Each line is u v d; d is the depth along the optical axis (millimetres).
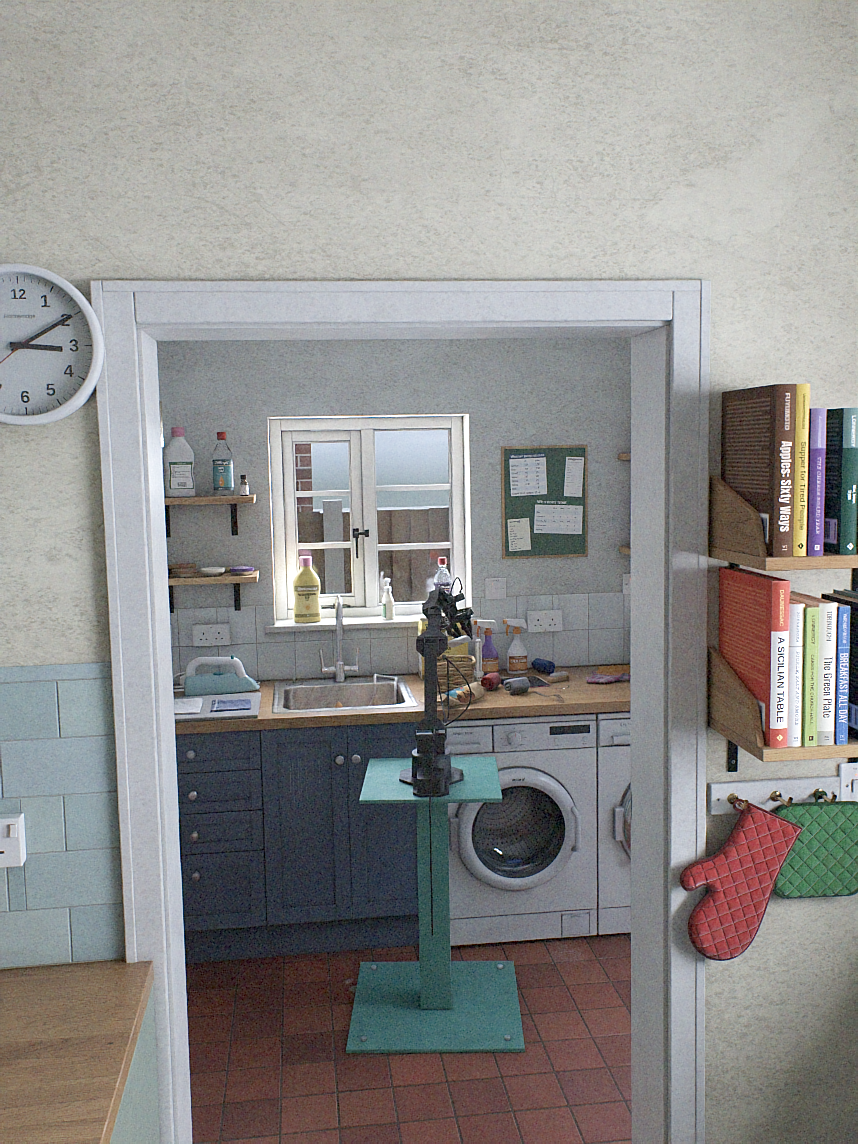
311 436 4286
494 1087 2983
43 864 1839
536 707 3707
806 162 1878
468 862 3722
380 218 1797
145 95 1731
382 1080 3026
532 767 3762
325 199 1783
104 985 1786
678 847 1970
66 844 1841
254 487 4116
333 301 1787
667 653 1944
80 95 1719
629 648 4370
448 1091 2971
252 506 4123
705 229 1868
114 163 1736
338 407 4123
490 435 4208
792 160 1874
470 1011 3360
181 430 3960
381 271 1807
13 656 1800
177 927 1988
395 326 1820
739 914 1955
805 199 1885
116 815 1846
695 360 1875
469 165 1806
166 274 1764
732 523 1822
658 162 1846
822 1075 2074
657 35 1822
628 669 4202
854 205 1897
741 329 1896
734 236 1876
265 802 3643
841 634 1737
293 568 4334
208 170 1755
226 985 3582
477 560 4256
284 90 1756
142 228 1752
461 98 1793
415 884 3750
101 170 1735
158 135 1740
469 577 4298
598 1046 3175
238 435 4087
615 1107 2885
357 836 3697
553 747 3757
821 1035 2065
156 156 1743
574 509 4270
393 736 3675
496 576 4273
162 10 1721
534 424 4226
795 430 1693
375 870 3726
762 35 1844
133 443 1771
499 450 4219
